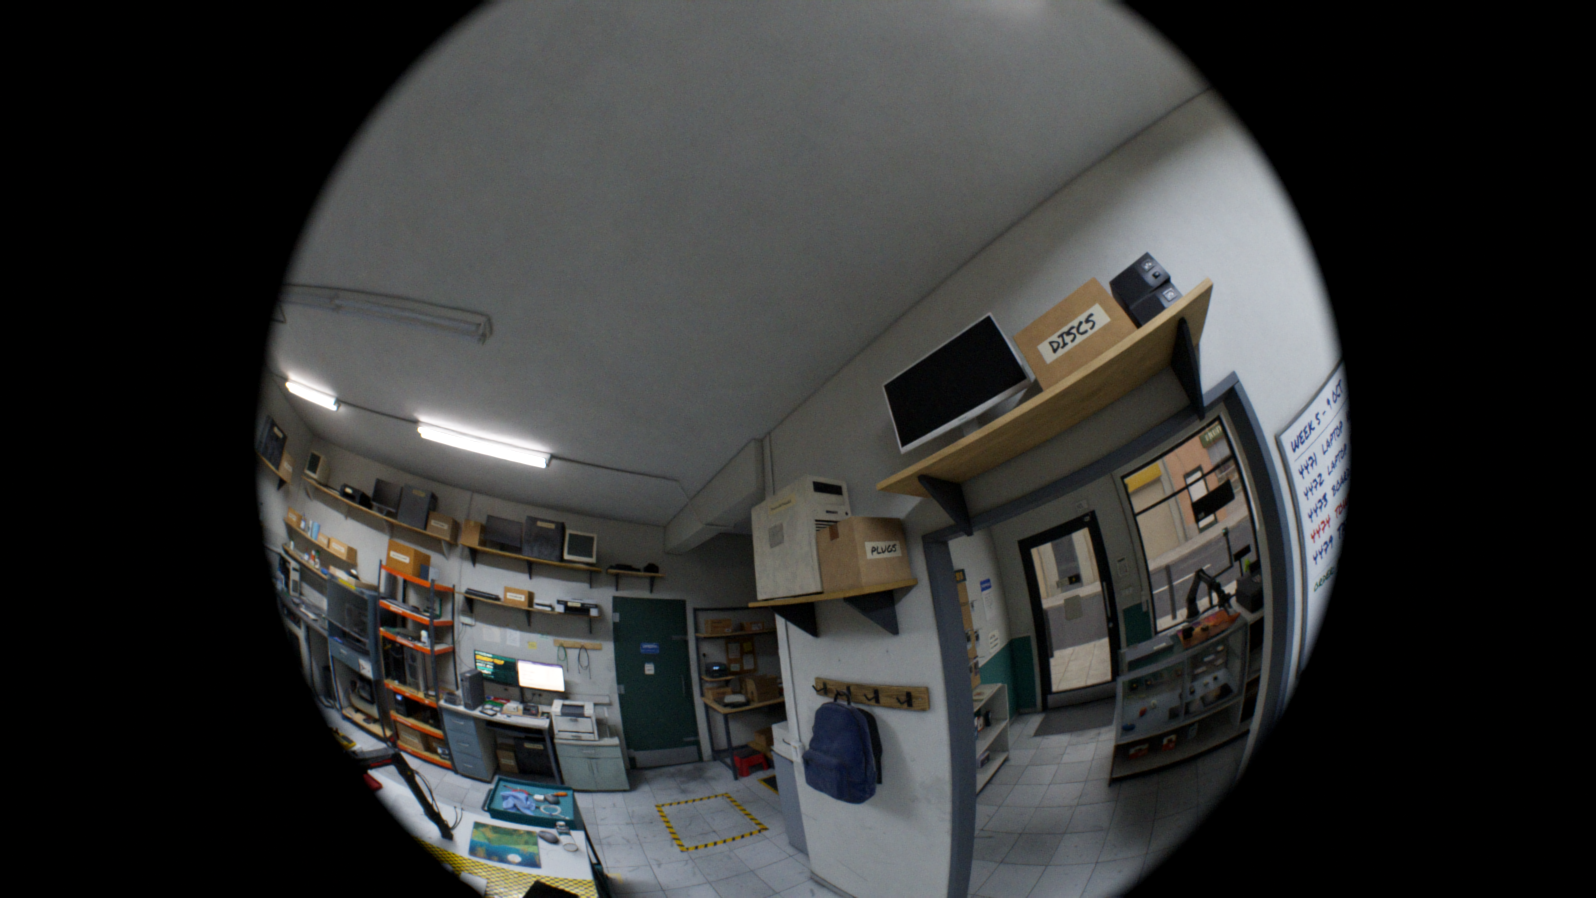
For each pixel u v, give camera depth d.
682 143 0.546
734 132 0.548
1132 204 0.403
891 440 1.162
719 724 2.761
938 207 0.780
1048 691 2.136
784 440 1.784
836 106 0.500
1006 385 0.708
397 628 0.864
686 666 2.942
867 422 1.283
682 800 1.520
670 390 1.471
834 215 0.816
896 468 1.118
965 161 0.620
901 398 0.975
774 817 1.386
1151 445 0.458
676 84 0.385
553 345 1.059
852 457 1.317
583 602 2.417
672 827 1.090
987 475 0.829
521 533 2.467
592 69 0.257
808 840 0.838
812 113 0.519
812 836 0.836
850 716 0.870
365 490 1.067
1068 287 0.650
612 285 0.905
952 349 0.857
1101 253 0.542
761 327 1.210
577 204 0.607
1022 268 0.782
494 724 1.065
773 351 1.339
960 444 0.660
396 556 1.059
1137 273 0.360
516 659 1.839
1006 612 2.878
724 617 3.509
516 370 1.108
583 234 0.702
